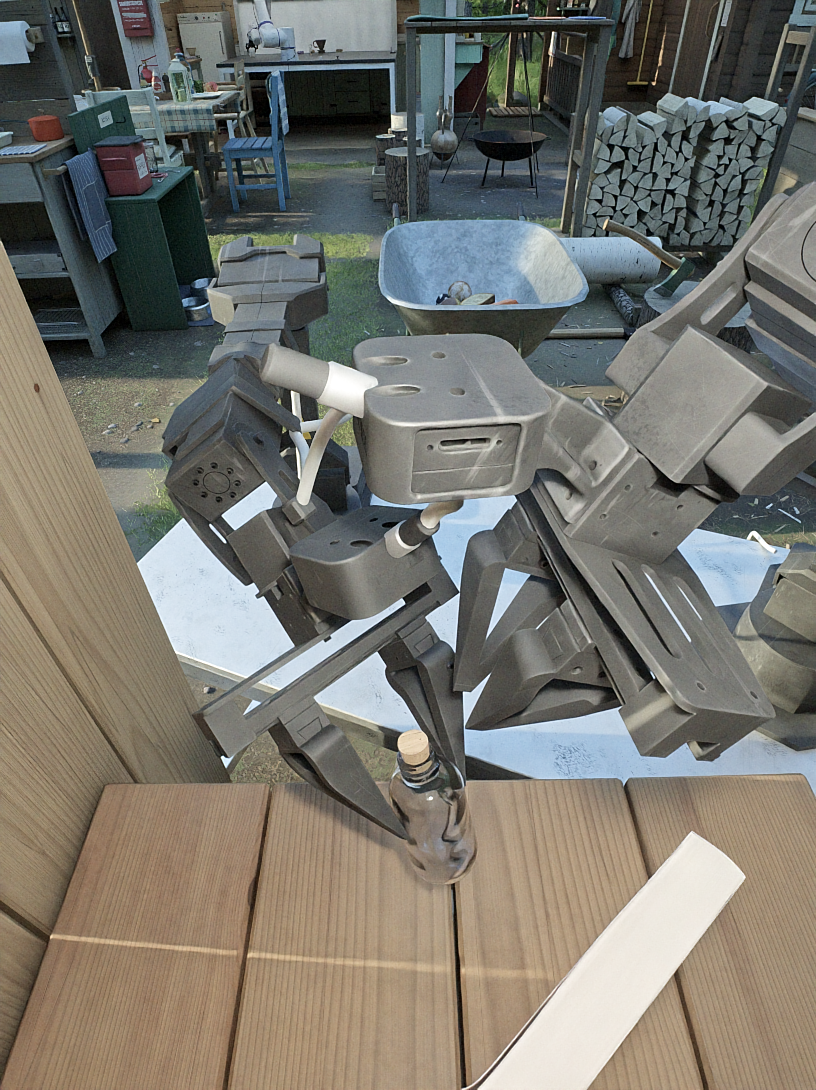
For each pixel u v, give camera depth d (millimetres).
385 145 5232
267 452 320
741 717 169
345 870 416
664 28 7842
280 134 4813
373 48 7312
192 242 3487
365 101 7778
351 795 291
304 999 362
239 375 375
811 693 658
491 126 7693
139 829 438
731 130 3191
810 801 444
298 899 403
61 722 418
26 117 2652
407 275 2301
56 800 409
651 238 3182
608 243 3161
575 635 204
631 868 413
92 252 2826
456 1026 352
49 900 397
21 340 380
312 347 2971
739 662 189
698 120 3166
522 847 425
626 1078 331
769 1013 351
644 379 178
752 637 686
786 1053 336
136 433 2427
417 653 326
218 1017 355
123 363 2891
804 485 420
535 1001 359
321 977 370
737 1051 338
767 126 3183
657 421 174
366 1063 339
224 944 384
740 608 800
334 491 826
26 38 2398
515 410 150
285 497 311
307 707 294
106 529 487
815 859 414
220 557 330
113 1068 337
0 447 359
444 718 325
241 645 781
